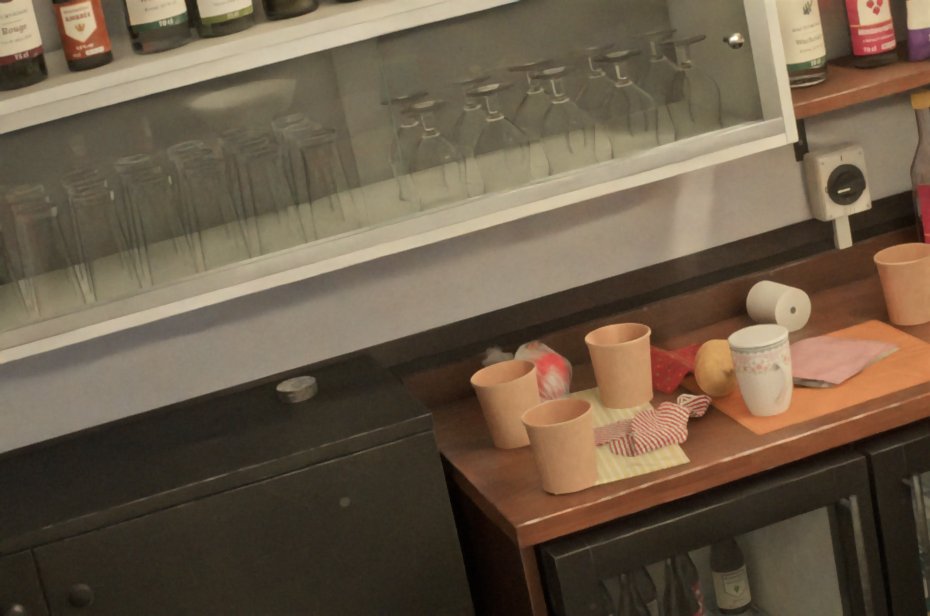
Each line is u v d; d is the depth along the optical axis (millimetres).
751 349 2822
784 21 3085
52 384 3029
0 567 2704
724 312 3306
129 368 3059
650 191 3245
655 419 2924
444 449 3008
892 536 2837
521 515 2709
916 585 2867
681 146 2835
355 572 2855
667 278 3279
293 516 2811
